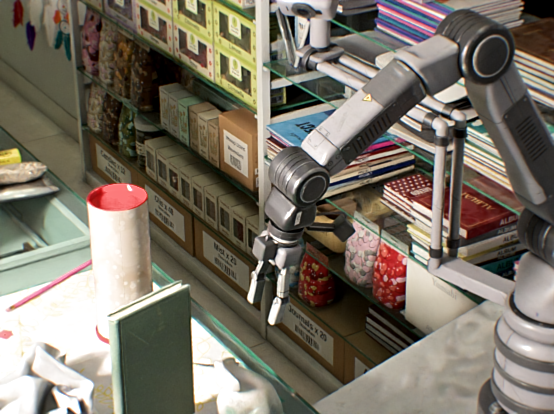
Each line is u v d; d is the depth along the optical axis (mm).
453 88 2809
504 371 2016
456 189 2132
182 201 3975
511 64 1735
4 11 5213
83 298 2204
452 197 2141
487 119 1791
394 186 3168
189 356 1872
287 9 2116
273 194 1702
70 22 4345
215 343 2080
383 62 2913
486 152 2722
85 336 2102
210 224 3847
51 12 4671
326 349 3468
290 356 3610
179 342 1848
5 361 2044
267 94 3384
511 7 2768
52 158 4770
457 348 2303
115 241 1994
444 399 2172
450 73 1698
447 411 2143
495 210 2858
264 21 3293
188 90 3888
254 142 3520
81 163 4582
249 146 3533
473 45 1683
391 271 3108
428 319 2998
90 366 2028
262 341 3703
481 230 2805
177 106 3842
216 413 1919
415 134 2871
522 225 1950
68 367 1881
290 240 1710
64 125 4958
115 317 1757
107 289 2037
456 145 2099
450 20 1724
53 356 1973
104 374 2009
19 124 5037
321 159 1662
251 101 3455
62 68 4843
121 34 4139
